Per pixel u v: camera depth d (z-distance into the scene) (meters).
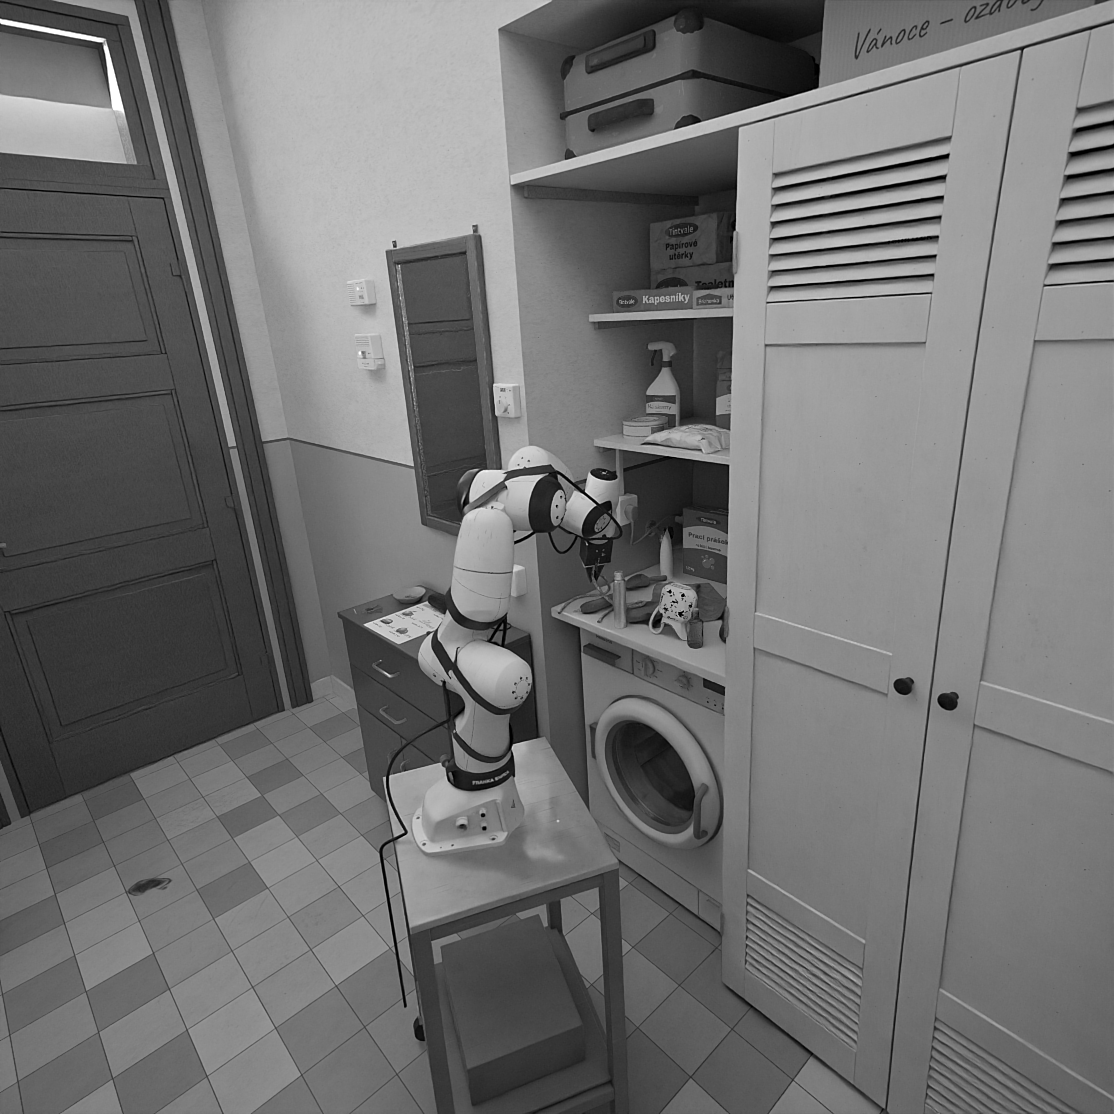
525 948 1.690
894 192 1.115
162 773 2.994
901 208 1.115
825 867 1.558
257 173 2.673
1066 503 1.051
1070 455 1.032
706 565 2.220
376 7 1.907
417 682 2.072
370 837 2.545
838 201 1.178
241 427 2.984
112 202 2.571
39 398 2.547
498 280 1.832
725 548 2.150
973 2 1.137
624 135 1.557
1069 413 1.020
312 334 2.698
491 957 1.673
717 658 1.747
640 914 2.160
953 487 1.151
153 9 2.529
